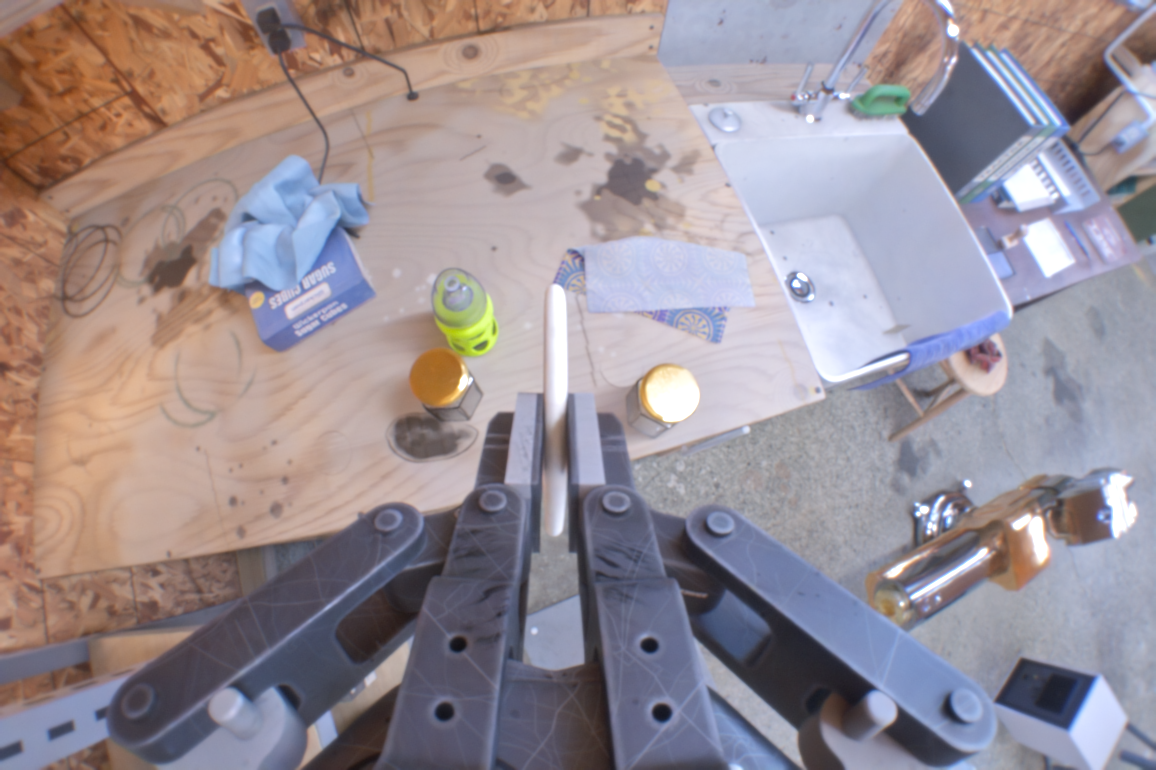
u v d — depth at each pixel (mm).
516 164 685
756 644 72
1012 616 1259
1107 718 817
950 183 832
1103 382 1579
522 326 603
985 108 678
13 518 452
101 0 380
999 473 1437
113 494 510
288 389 568
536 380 581
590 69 763
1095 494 890
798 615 58
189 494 519
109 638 440
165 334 588
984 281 736
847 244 1075
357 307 602
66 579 517
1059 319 1676
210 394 562
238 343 586
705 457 1449
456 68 716
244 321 597
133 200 669
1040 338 1636
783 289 677
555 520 136
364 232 643
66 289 610
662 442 561
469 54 695
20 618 412
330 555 67
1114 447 1473
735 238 655
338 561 66
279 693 54
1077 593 1271
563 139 704
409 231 644
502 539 73
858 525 1383
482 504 78
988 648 1227
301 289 555
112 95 511
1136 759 812
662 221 659
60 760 376
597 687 52
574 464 92
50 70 420
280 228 559
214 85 587
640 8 692
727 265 634
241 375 572
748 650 71
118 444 533
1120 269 1824
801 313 1008
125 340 583
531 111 723
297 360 581
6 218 505
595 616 59
